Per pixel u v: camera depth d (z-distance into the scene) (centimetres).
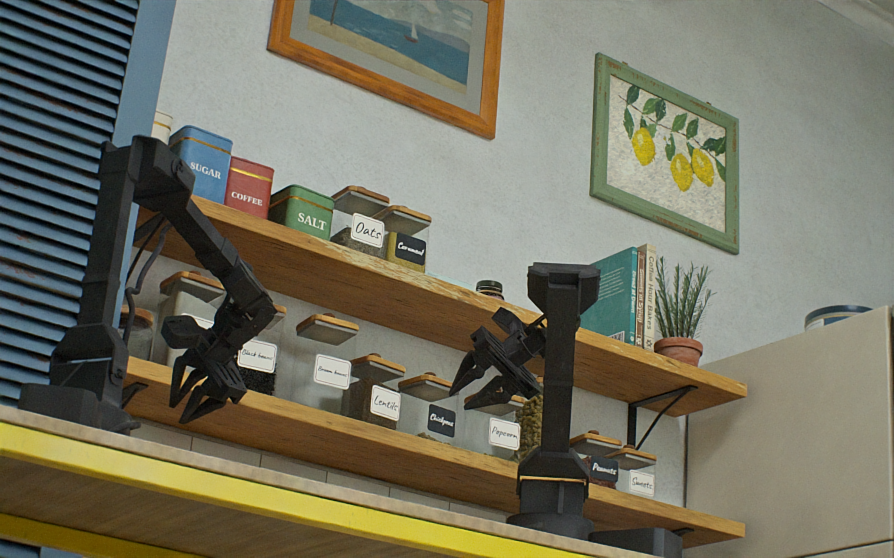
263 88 317.1
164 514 182.4
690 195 385.4
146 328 270.5
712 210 388.9
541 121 362.4
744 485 339.2
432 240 332.5
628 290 335.0
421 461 290.4
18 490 178.0
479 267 338.2
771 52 424.6
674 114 390.7
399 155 333.7
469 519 175.9
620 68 381.5
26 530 191.5
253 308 214.5
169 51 305.8
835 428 321.4
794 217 409.5
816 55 437.4
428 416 299.0
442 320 311.9
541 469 210.6
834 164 427.4
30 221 227.0
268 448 290.7
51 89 234.4
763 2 429.2
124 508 181.4
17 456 150.6
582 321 345.6
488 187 346.5
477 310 305.1
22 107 231.3
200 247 206.6
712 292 381.3
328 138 323.5
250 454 290.2
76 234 231.5
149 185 196.2
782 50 428.0
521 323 247.3
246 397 266.4
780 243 402.8
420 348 322.3
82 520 190.4
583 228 360.6
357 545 189.2
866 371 318.8
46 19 283.8
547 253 351.5
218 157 282.0
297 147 318.0
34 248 224.9
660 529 197.9
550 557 180.7
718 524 326.1
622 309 334.8
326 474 299.0
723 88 406.9
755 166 405.6
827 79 437.3
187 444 282.9
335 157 323.2
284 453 293.1
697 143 392.8
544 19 373.1
